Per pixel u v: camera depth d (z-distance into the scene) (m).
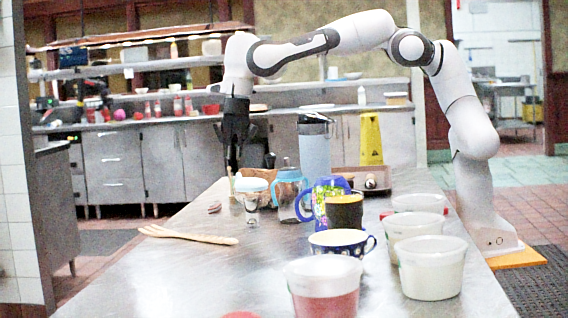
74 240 4.152
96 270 4.341
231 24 6.360
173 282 1.162
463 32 12.199
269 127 5.683
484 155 1.708
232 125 1.828
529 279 3.530
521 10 12.001
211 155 5.755
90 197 5.948
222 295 1.078
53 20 8.465
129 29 8.300
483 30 12.148
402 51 1.692
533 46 12.017
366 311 0.961
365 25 1.738
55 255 3.861
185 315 0.991
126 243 5.060
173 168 5.812
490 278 1.054
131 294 1.103
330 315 0.904
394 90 6.255
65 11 8.345
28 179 3.206
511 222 4.861
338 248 1.118
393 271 1.142
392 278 1.104
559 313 2.989
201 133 5.737
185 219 1.687
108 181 5.903
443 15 7.851
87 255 4.726
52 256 3.819
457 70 1.743
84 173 5.946
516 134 10.453
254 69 1.714
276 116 5.615
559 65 7.763
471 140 1.708
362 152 4.753
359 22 1.742
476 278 1.062
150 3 8.262
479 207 1.794
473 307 0.934
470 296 0.981
